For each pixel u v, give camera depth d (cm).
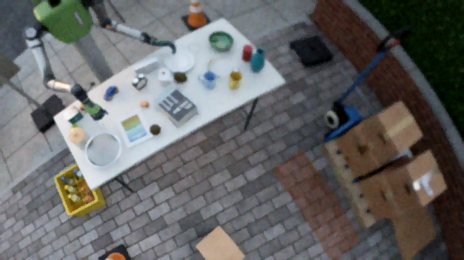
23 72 274.1
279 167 177.3
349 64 136.1
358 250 150.3
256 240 187.3
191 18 186.5
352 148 127.9
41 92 263.2
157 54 141.5
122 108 152.2
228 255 180.9
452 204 86.9
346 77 138.6
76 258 248.9
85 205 218.0
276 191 179.3
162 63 140.7
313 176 165.6
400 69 86.4
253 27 171.6
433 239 111.6
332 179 158.4
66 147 251.3
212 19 186.8
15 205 276.4
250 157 186.6
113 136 147.7
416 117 94.8
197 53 131.5
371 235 144.4
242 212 191.4
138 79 136.2
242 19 174.7
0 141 286.0
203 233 204.4
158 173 217.3
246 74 121.1
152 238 221.0
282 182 176.9
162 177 216.2
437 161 90.5
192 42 132.0
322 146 155.7
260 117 180.4
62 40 128.5
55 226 257.0
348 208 153.5
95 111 132.3
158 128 136.3
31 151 267.8
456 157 70.3
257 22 169.0
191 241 208.4
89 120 161.1
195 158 204.7
